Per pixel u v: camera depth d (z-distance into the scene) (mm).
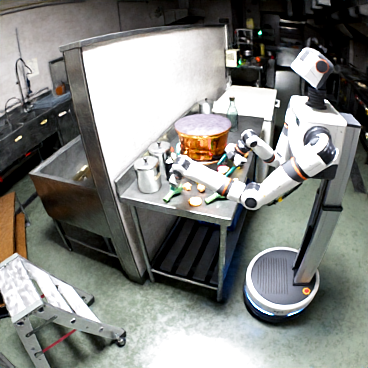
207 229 2191
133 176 1484
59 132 3424
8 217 1973
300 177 818
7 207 2100
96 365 1326
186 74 1998
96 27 4364
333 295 1572
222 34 2789
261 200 926
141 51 1345
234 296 1737
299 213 2362
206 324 1575
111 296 1810
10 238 1748
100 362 1348
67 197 1647
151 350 1435
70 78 1030
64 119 3442
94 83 1064
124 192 1422
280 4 8284
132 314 1676
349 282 1625
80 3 3713
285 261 1630
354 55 5098
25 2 2617
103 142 1219
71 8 3570
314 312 1499
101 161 1259
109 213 1489
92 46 981
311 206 2420
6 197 2244
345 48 5978
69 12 3570
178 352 1414
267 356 1305
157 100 1641
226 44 2987
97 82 1081
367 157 2896
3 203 2161
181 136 1298
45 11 3075
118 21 4923
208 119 1331
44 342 1434
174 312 1676
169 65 1697
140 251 1770
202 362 1339
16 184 3300
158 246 2049
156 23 6403
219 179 992
